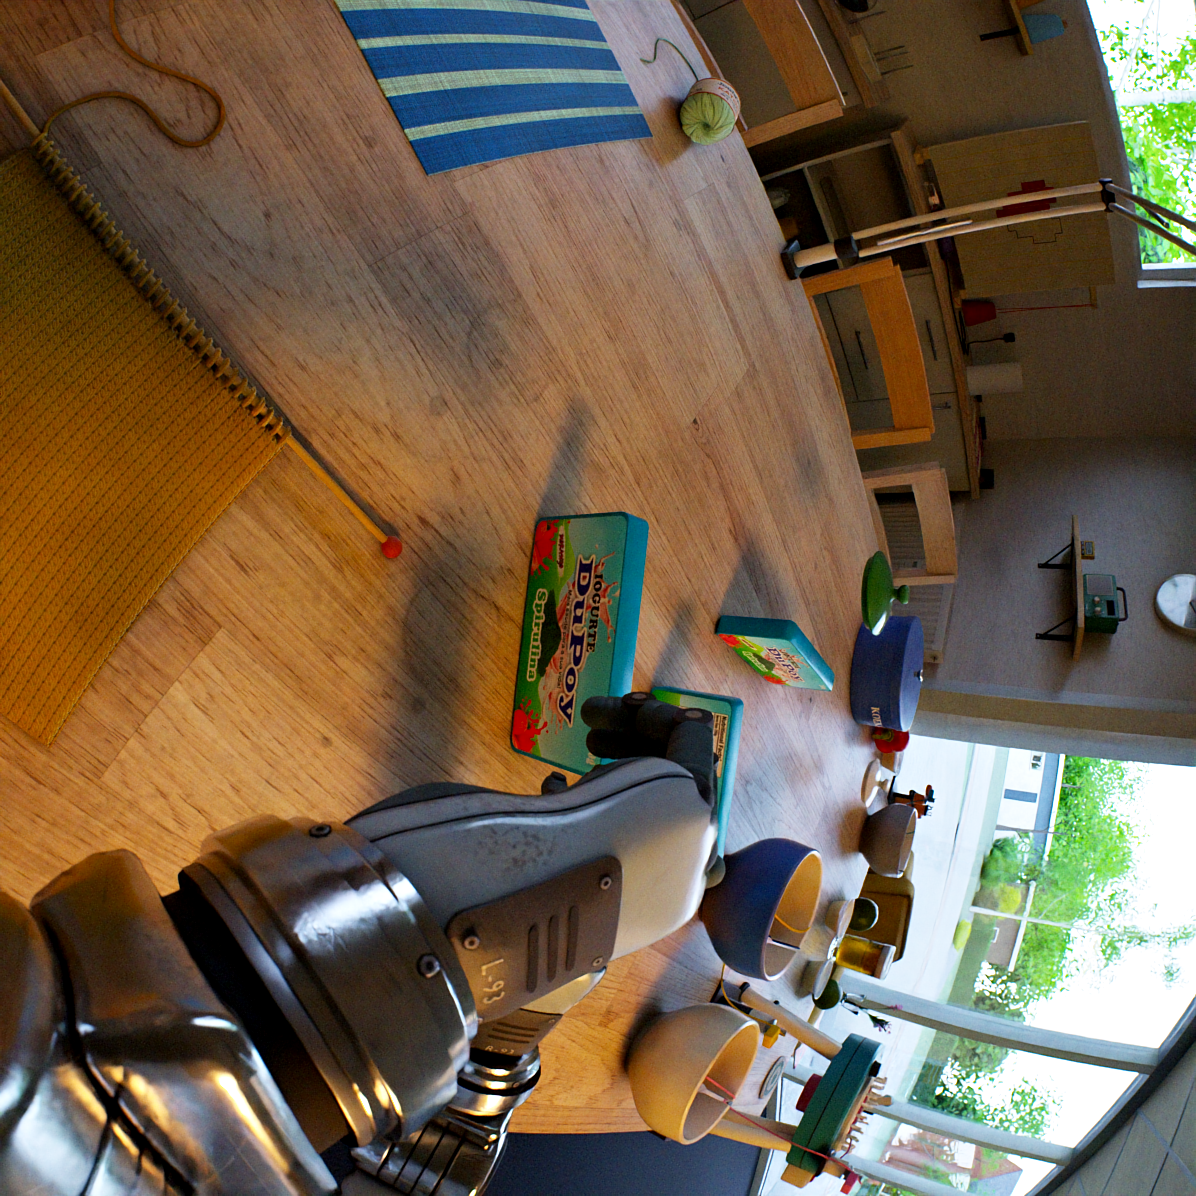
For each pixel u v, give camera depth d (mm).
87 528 178
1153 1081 1231
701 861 130
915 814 1033
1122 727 1297
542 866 103
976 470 2086
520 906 96
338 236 250
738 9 1217
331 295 253
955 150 1421
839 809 896
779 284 642
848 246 597
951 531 1211
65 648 172
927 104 1500
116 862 68
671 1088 404
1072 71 1068
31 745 162
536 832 106
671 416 472
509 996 97
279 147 217
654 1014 506
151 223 180
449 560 318
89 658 180
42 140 126
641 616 451
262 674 241
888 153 1707
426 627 309
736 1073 490
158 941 56
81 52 126
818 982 832
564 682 329
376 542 284
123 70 146
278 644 247
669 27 465
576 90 366
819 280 904
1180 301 1398
